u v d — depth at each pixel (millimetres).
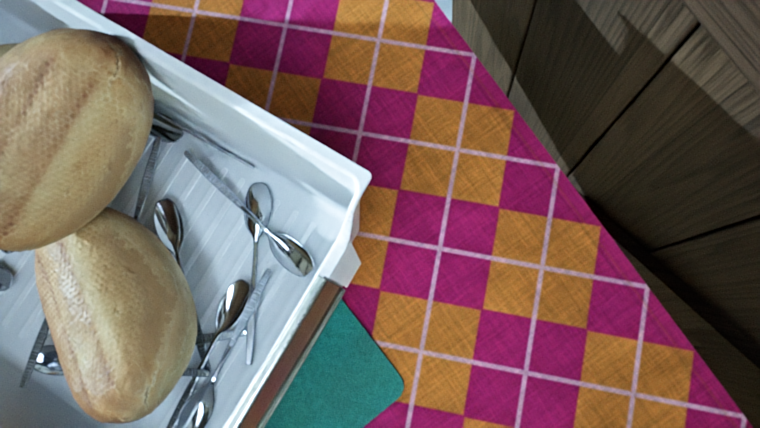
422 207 544
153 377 443
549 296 526
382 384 521
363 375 523
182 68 415
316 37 574
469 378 520
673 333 516
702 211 635
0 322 546
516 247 534
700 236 681
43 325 519
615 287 524
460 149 550
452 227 540
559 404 513
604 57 620
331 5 578
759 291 626
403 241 541
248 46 577
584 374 515
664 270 812
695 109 535
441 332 527
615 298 523
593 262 528
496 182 543
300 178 504
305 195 544
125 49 407
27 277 551
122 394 437
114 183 443
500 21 807
